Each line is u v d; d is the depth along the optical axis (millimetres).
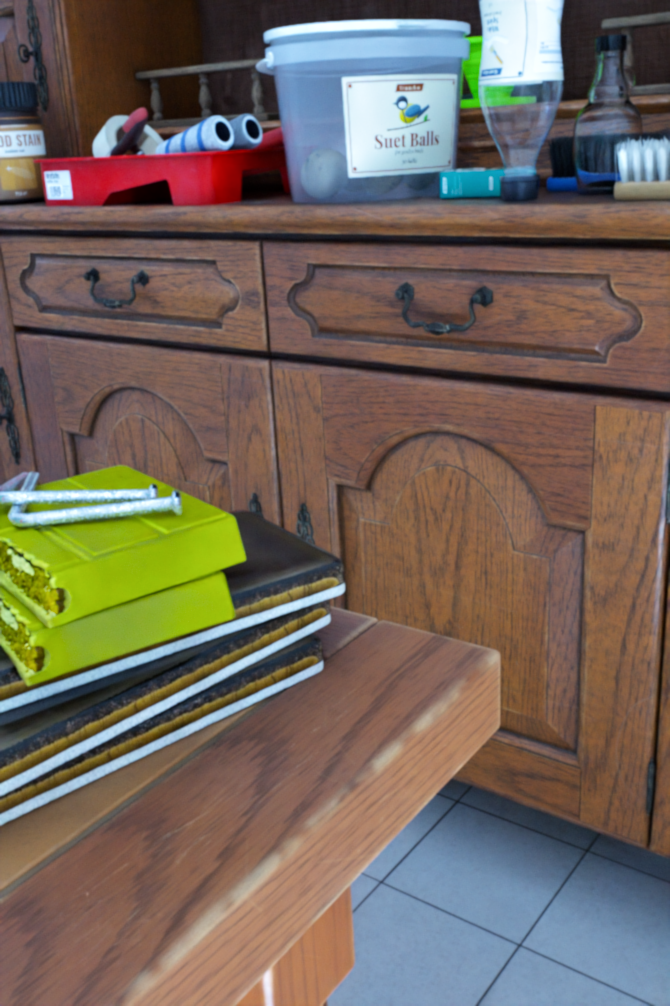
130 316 1379
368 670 366
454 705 349
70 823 292
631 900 1280
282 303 1206
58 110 1571
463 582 1177
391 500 1208
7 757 281
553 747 1185
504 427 1078
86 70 1567
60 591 280
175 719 326
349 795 300
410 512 1192
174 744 328
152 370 1377
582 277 982
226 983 262
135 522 311
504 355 1051
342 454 1223
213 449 1354
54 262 1430
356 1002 1151
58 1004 230
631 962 1186
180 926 251
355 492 1246
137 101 1657
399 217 1054
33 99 1485
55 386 1514
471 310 1041
